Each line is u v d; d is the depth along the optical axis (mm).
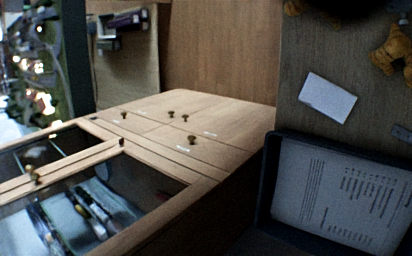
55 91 1377
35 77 1589
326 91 384
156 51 1629
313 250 437
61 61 1176
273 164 484
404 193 328
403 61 291
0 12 2937
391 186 342
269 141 440
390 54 272
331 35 355
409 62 261
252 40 1347
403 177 325
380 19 296
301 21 380
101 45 1925
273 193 520
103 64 2147
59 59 1191
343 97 367
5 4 3294
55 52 1199
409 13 263
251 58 1387
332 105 384
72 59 1136
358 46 332
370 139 359
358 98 356
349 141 386
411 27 268
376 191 363
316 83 391
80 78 1201
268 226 517
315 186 443
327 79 383
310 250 439
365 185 375
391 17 283
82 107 1249
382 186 354
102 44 1910
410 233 325
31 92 1669
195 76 1704
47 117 1706
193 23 1574
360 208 390
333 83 373
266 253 839
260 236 927
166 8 1685
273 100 1378
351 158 383
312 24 370
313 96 402
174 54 1770
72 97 1187
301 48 396
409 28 270
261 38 1308
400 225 340
